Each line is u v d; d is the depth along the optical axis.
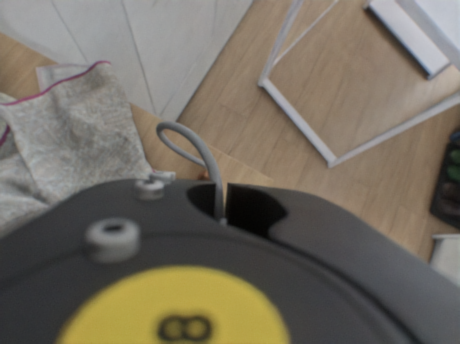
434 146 1.476
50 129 0.241
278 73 1.397
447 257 1.213
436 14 0.612
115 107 0.260
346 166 1.349
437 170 1.444
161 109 0.989
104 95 0.255
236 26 1.414
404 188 1.382
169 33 0.731
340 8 1.573
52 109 0.251
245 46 1.397
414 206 1.369
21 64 0.260
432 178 1.427
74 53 0.437
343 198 1.307
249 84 1.352
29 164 0.218
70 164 0.239
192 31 0.877
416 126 1.483
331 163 1.288
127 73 0.630
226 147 1.257
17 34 0.330
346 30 1.544
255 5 1.467
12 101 0.247
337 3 1.578
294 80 1.405
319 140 1.294
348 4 1.592
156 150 0.265
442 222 1.379
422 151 1.454
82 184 0.225
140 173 0.215
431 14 0.609
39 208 0.222
